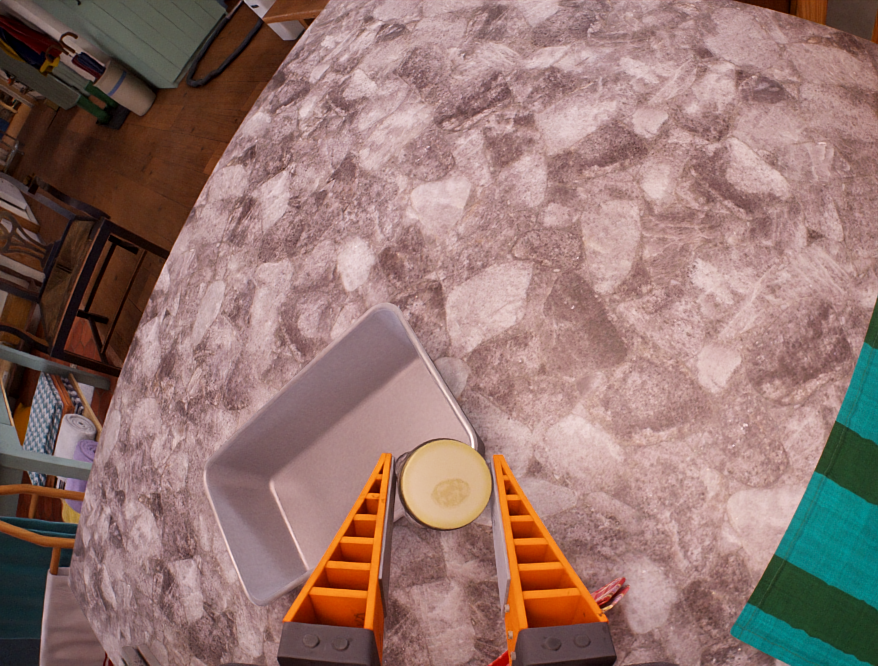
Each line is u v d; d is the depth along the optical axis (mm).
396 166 492
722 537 302
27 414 2118
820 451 289
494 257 422
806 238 327
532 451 369
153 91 2736
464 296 423
